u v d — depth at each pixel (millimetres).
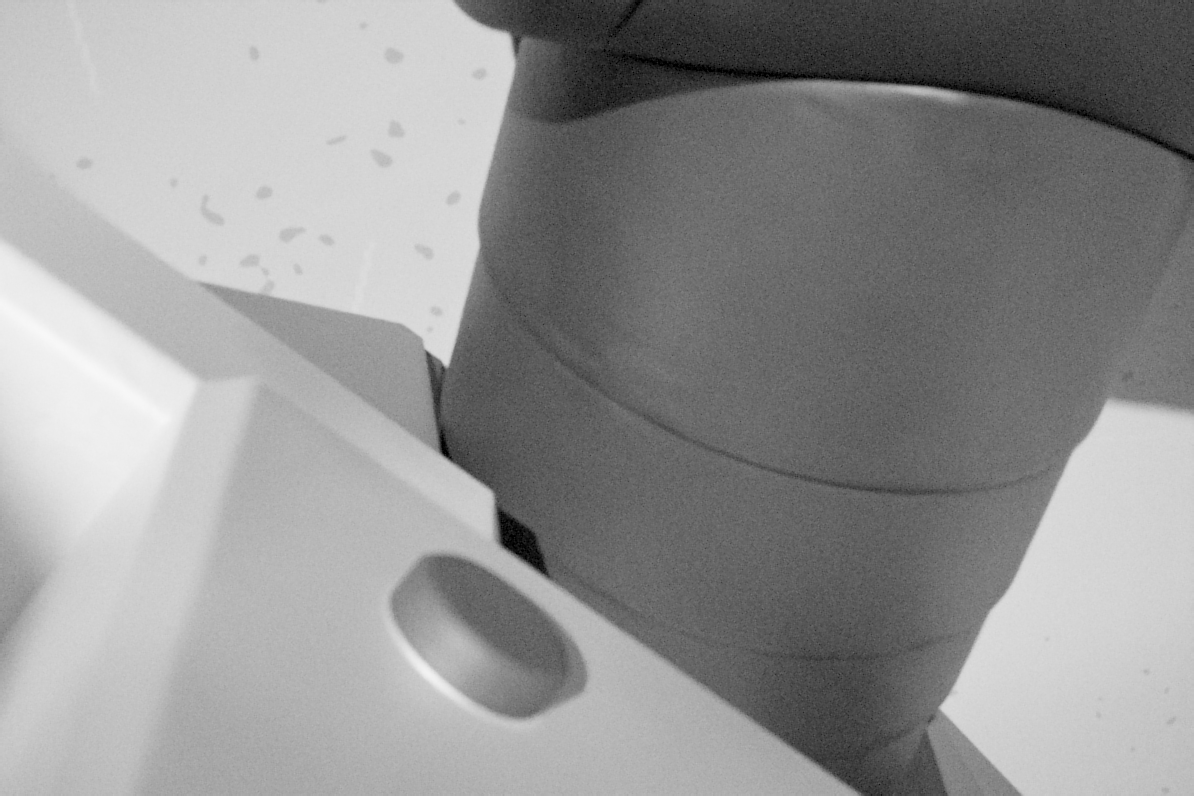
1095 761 174
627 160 99
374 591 70
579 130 101
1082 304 101
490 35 132
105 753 54
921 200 94
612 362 104
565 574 111
